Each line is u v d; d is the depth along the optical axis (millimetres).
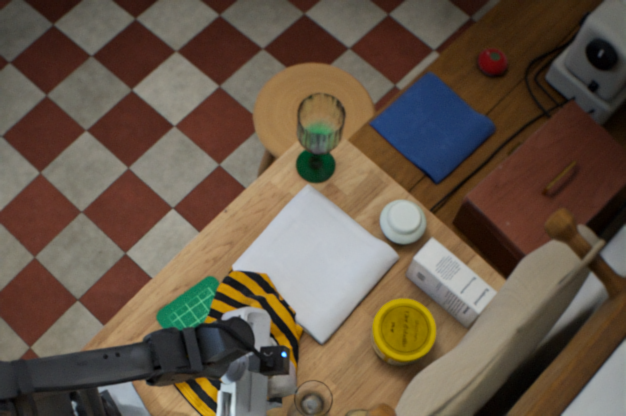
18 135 2542
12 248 2478
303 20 2601
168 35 2596
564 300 802
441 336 1496
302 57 2577
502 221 1536
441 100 1720
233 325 1209
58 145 2533
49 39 2601
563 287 621
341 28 2595
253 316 1333
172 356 1179
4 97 2566
